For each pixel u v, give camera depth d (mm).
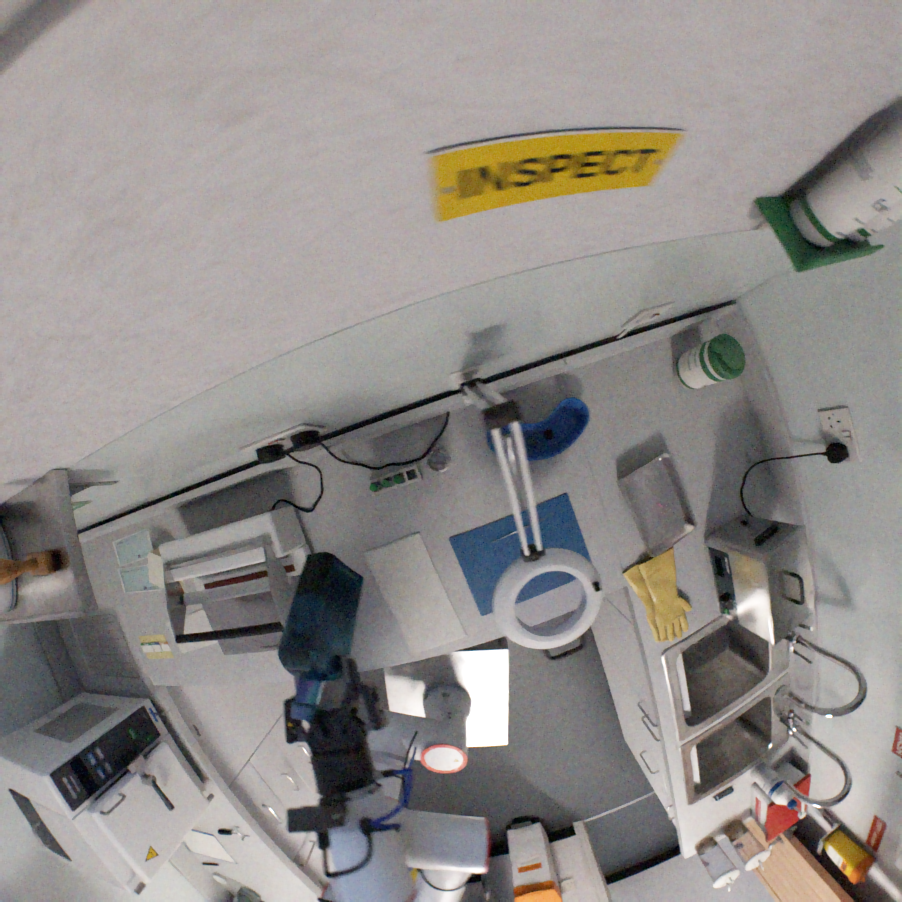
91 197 61
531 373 651
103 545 668
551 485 709
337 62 66
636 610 666
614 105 107
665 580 662
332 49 61
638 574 674
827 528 544
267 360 252
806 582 464
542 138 119
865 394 403
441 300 266
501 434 723
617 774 1310
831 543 531
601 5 58
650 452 719
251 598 623
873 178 110
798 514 620
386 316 259
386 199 139
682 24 63
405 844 188
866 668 375
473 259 223
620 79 92
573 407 727
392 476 682
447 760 513
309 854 603
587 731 1379
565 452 719
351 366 338
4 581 137
